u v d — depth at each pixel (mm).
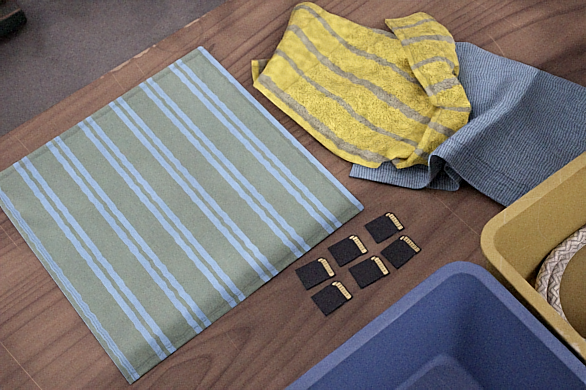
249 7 953
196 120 872
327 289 766
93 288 779
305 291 768
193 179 835
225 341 747
